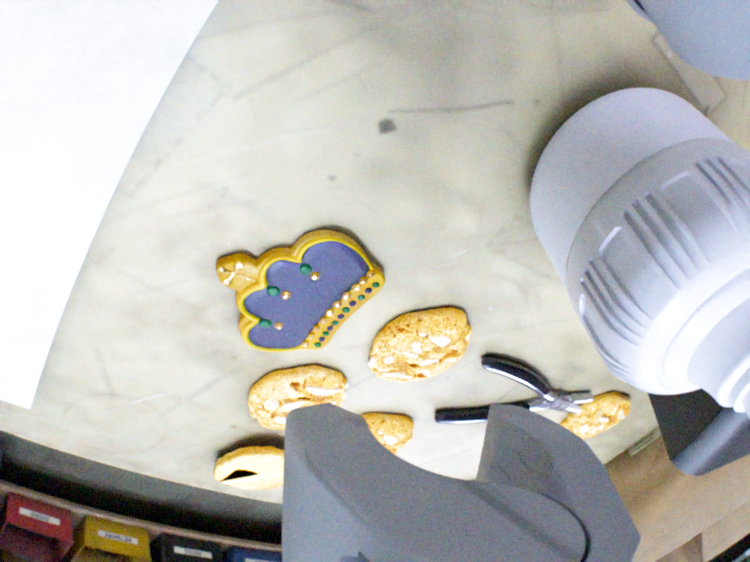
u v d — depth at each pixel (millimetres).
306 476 160
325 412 204
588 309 251
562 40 252
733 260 194
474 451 504
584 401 471
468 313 372
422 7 230
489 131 281
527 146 291
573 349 427
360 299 329
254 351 356
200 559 2196
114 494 2190
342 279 317
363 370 390
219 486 463
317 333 344
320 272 310
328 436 178
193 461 429
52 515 1869
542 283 367
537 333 403
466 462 516
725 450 357
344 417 198
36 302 278
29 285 270
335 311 334
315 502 155
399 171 287
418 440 470
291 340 342
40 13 181
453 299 360
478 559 122
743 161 214
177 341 337
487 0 232
